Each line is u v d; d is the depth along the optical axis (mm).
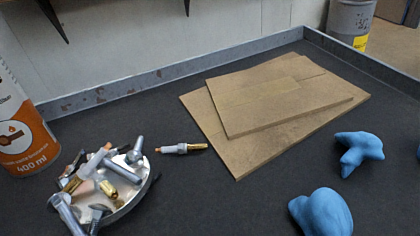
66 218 232
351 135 296
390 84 450
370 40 2869
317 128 365
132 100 449
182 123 395
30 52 1217
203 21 1602
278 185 299
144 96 458
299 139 349
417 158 315
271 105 398
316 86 435
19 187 312
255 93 425
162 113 416
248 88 438
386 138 352
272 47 594
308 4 1992
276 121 369
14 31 1149
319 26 2179
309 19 2077
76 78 1378
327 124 378
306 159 328
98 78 1438
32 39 1197
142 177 276
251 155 329
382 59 2510
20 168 315
